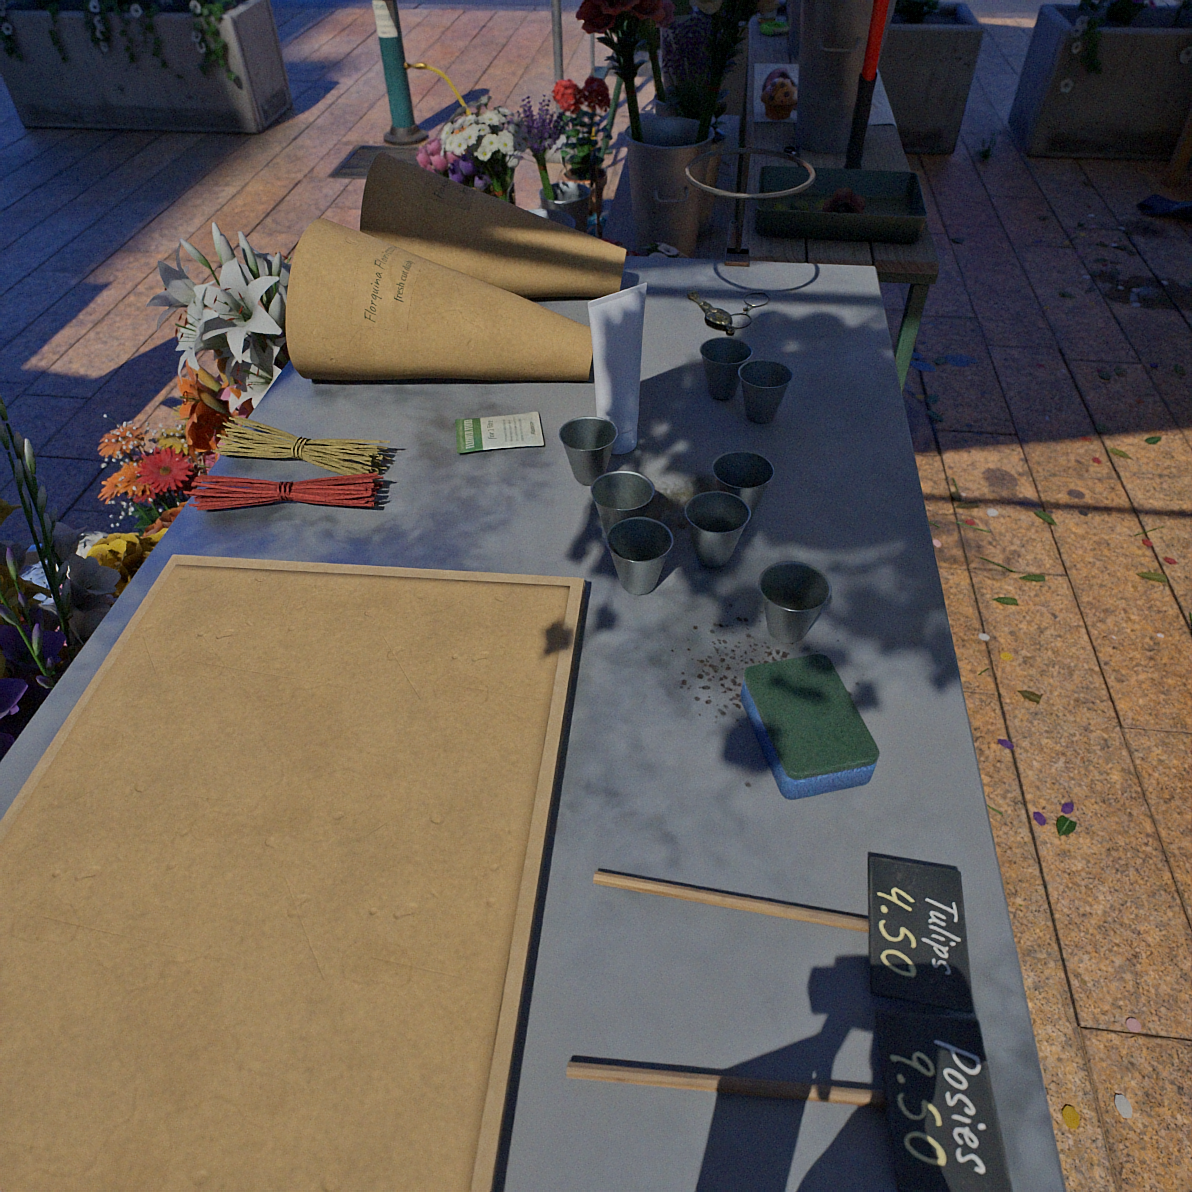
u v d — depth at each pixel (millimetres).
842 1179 443
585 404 940
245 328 1234
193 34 3900
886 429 900
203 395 1327
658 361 1000
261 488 812
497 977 497
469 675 654
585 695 663
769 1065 481
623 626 712
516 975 499
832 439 889
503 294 927
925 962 507
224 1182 430
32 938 517
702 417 920
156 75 4062
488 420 907
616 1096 471
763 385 913
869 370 980
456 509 819
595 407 936
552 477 851
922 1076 465
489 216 1031
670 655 690
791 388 957
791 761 581
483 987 493
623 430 856
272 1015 485
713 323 1053
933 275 1381
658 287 1127
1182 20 3524
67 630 868
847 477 845
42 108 4232
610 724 644
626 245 1990
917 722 641
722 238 2010
